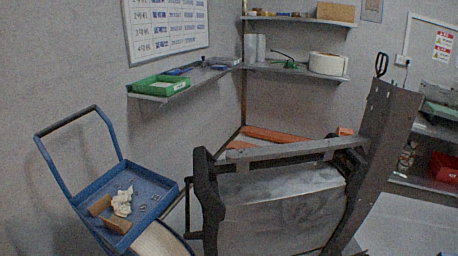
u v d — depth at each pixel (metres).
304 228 0.703
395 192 1.494
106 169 0.947
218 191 0.653
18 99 0.499
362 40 1.594
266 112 2.481
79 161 0.793
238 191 0.662
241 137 2.491
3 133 0.462
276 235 0.691
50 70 0.593
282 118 2.413
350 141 0.701
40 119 0.596
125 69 0.935
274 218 0.648
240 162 0.651
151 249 0.673
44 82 0.582
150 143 1.226
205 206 0.583
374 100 0.677
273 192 0.651
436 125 1.099
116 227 0.509
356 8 1.483
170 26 1.132
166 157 1.402
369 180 0.749
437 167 1.285
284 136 2.322
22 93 0.509
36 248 0.589
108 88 0.870
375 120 0.682
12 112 0.485
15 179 0.517
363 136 0.730
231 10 1.780
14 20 0.407
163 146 1.349
